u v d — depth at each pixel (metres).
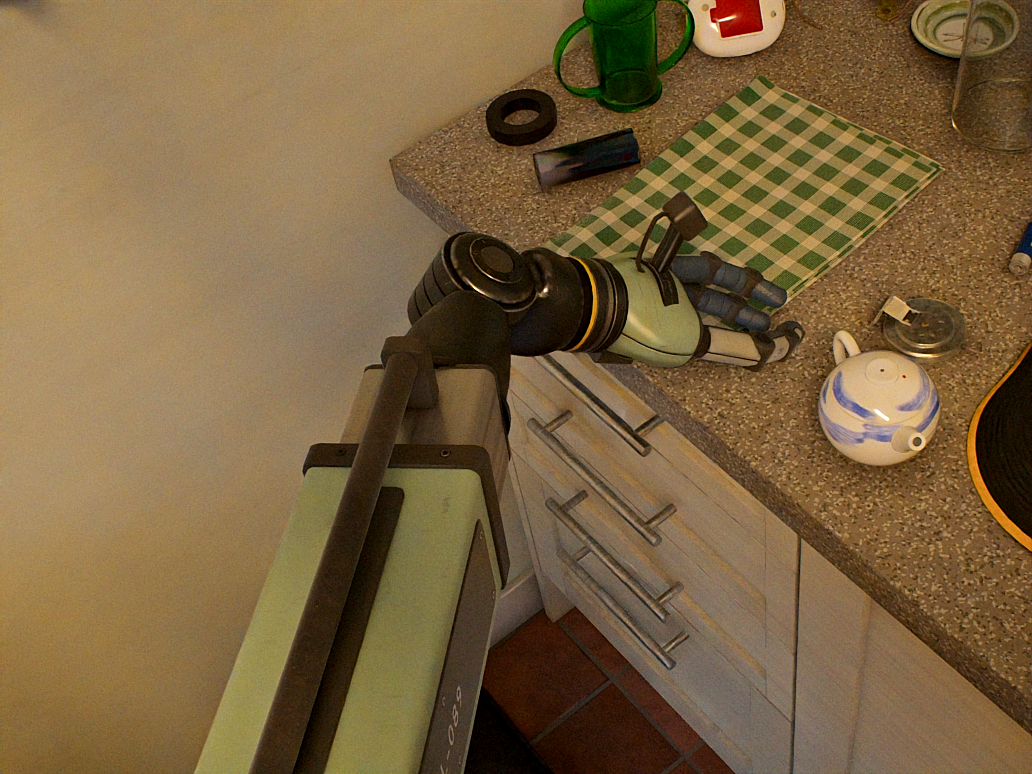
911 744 1.125
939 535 0.896
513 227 1.159
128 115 1.079
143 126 1.093
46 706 1.429
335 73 1.182
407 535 0.570
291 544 0.575
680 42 1.292
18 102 1.013
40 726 1.442
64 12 0.995
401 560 0.559
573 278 0.774
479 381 0.654
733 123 1.192
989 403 0.946
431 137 1.258
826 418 0.917
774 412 0.985
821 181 1.128
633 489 1.321
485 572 0.604
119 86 1.058
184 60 1.081
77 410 1.222
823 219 1.098
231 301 1.261
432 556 0.558
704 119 1.194
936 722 1.059
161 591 1.437
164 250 1.179
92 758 1.530
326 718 0.498
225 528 1.442
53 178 1.069
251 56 1.118
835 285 1.056
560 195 1.177
